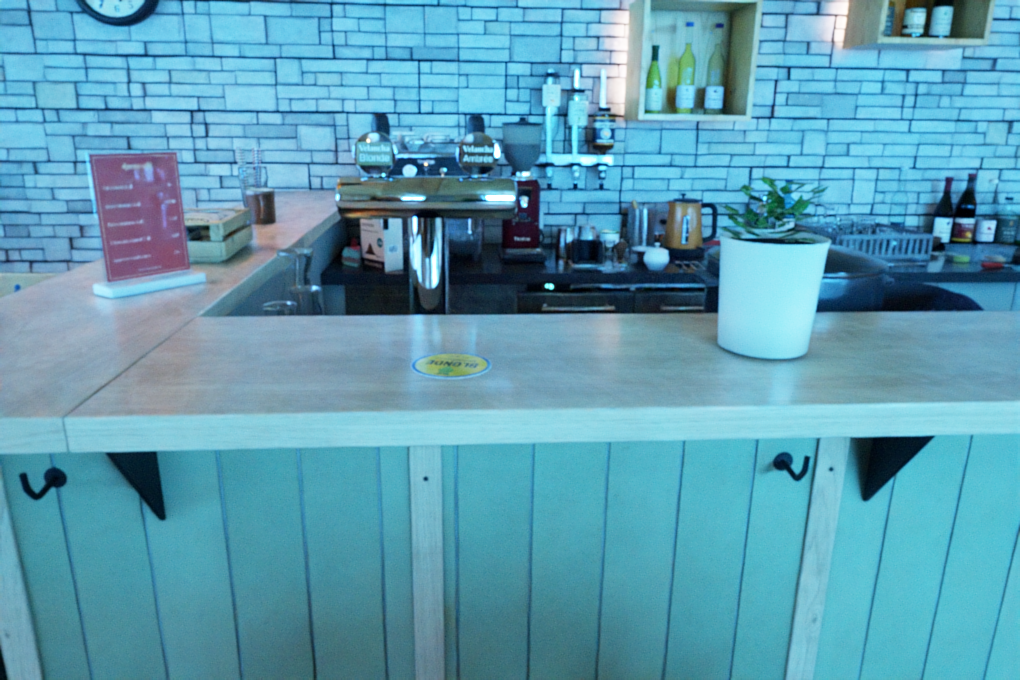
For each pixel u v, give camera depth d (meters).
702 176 3.200
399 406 0.781
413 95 3.020
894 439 0.913
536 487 0.945
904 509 0.996
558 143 3.113
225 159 3.029
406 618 0.987
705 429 0.798
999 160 3.270
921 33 2.904
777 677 1.061
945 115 3.198
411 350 0.971
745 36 2.827
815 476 0.965
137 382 0.842
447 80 3.006
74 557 0.926
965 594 1.044
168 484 0.907
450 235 2.866
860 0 2.898
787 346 0.941
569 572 0.985
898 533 1.006
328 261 2.690
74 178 3.010
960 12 2.939
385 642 0.998
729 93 2.998
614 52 3.029
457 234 2.842
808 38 3.070
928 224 3.330
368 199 1.204
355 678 1.008
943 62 3.134
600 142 3.000
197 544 0.933
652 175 3.175
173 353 0.947
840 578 1.020
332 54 2.942
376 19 2.934
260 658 0.988
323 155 3.057
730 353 0.975
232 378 0.859
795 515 0.986
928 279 2.696
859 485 0.980
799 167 3.240
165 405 0.776
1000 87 3.185
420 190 1.210
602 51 3.028
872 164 3.241
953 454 0.977
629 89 2.937
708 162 3.185
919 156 3.265
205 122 3.003
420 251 1.239
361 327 1.075
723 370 0.908
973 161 3.269
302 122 3.012
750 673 1.055
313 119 3.019
